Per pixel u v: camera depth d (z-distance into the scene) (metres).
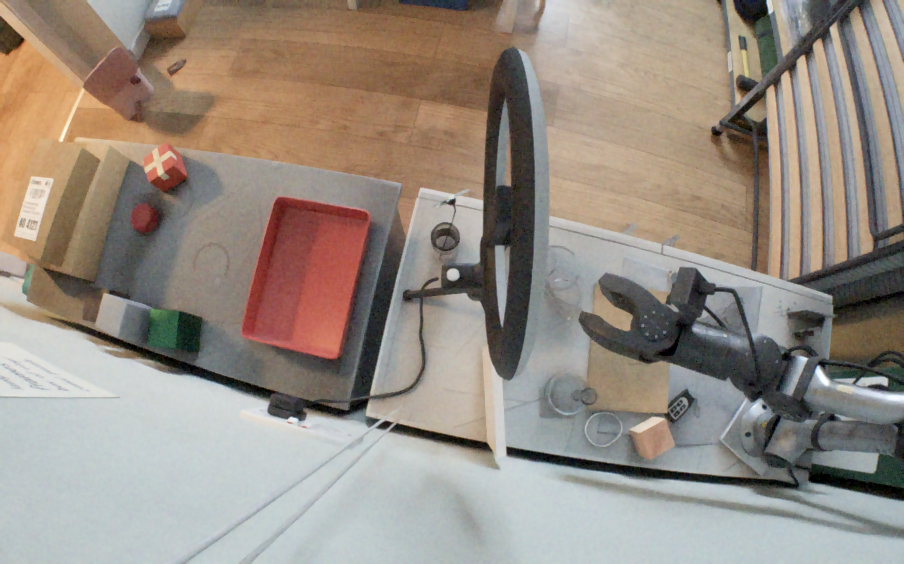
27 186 0.695
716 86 1.820
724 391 0.824
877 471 0.700
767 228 1.723
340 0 1.835
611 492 0.612
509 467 0.696
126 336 0.708
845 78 0.921
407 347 0.824
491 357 0.416
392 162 1.717
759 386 0.481
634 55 1.826
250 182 0.863
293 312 0.825
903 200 0.729
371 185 0.867
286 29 1.807
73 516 0.163
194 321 0.790
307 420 0.648
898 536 0.354
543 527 0.392
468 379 0.819
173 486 0.262
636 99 1.789
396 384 0.814
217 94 1.753
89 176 0.758
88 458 0.241
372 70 1.777
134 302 0.767
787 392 0.526
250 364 0.812
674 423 0.813
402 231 1.106
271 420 0.574
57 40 1.408
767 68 1.605
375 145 1.726
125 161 0.851
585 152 1.743
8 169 1.691
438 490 0.464
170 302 0.824
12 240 0.677
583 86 1.790
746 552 0.348
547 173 0.284
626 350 0.642
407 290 0.828
